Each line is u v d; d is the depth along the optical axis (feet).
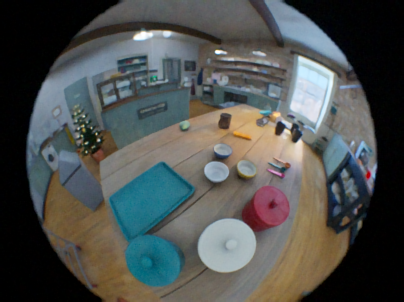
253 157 1.677
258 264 0.540
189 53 10.198
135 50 5.832
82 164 2.344
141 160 1.547
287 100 7.249
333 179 3.034
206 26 4.588
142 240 0.515
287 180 1.295
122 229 0.708
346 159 2.040
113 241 2.030
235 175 1.393
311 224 2.300
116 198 1.002
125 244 0.631
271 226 0.624
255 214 0.721
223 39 7.455
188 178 1.342
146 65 7.684
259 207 0.740
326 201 2.834
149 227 0.792
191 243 0.763
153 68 8.596
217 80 11.499
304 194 3.556
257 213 0.703
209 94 12.727
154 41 6.330
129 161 1.516
